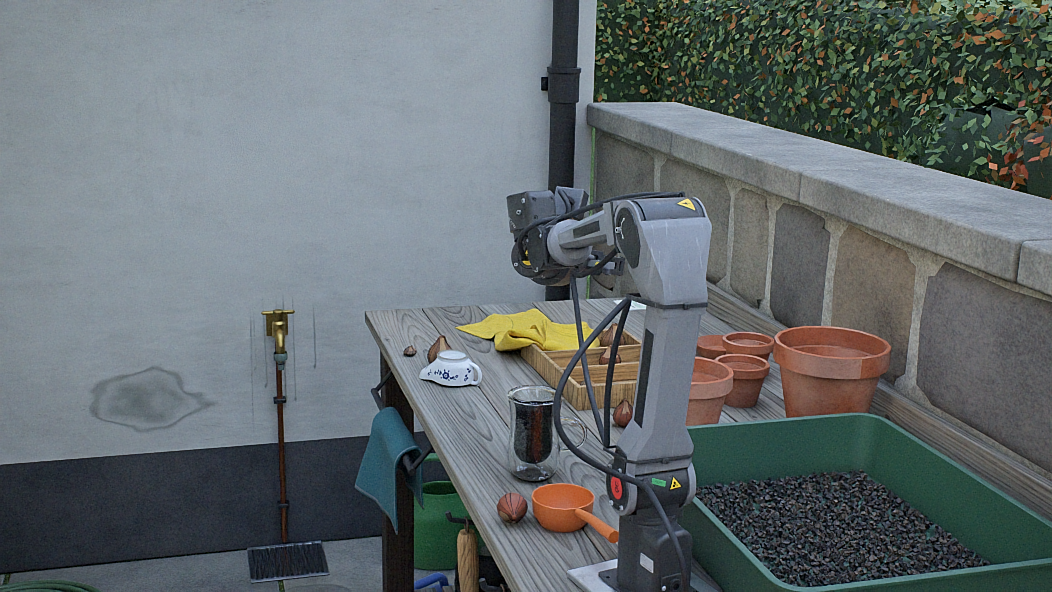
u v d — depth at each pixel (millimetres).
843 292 2041
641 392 1276
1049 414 1562
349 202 3122
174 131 2961
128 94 2911
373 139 3097
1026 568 1248
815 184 2069
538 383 2054
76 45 2852
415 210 3174
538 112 3195
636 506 1298
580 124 3234
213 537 3257
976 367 1696
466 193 3199
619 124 2983
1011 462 1609
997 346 1649
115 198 2965
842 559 1411
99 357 3054
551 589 1360
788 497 1585
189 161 2989
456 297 3266
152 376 3102
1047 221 1697
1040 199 1874
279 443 3215
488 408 1929
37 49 2832
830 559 1420
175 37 2906
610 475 1326
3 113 2848
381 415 2225
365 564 3214
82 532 3157
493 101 3155
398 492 2517
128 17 2867
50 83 2858
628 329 2384
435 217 3193
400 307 3232
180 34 2907
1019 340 1606
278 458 3248
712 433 1620
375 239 3165
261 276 3110
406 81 3081
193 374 3129
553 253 1462
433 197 3178
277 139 3032
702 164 2517
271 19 2954
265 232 3084
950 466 1510
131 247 3005
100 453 3117
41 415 3052
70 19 2834
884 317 1919
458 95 3126
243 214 3058
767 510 1549
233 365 3151
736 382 1937
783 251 2227
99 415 3091
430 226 3196
